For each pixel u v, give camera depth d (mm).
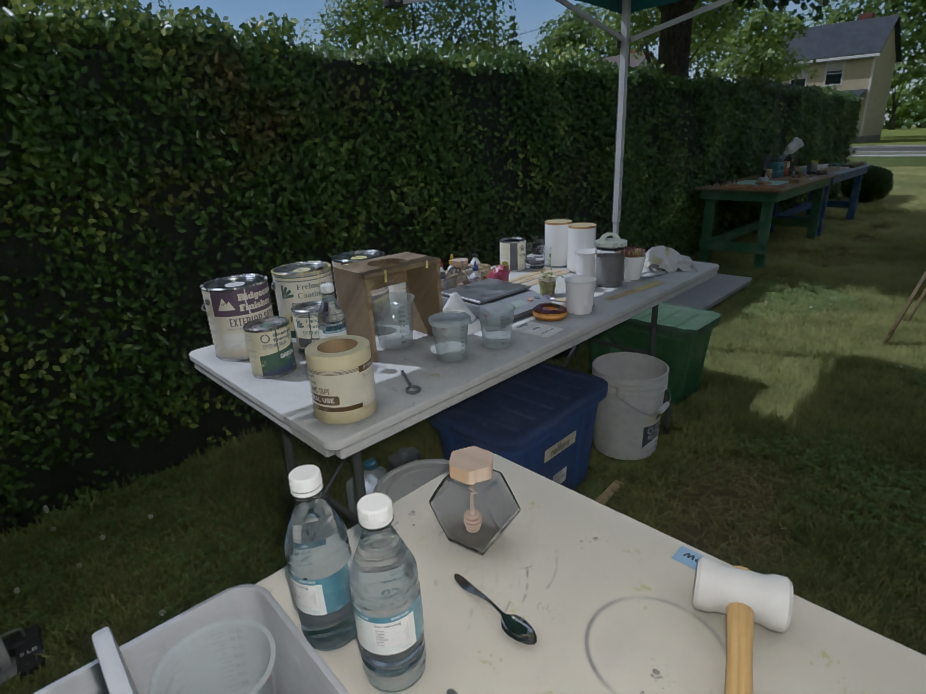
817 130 7522
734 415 2409
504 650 574
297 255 2456
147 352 2126
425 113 2797
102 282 1962
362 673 556
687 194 5057
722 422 2382
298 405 1155
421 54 2737
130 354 2036
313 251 2541
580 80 3646
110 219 1912
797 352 3011
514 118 3268
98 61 1803
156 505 2001
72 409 1985
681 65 5784
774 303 3934
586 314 1643
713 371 2889
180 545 1845
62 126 1755
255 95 2120
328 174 2435
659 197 4772
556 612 617
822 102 7574
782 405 2474
